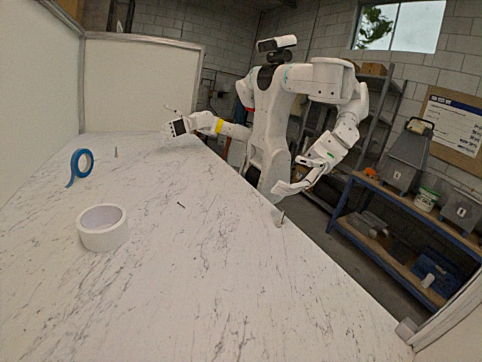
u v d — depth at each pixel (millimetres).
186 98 1168
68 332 158
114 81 880
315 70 482
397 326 260
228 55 3688
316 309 288
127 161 654
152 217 409
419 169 1096
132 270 277
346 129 545
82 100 812
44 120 469
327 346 230
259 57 3802
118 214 342
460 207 876
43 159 488
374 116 1543
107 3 689
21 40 243
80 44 647
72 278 223
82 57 692
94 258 270
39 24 291
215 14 3042
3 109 248
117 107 969
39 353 119
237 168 3061
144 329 203
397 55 1502
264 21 3467
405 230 1599
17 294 158
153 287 262
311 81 511
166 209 449
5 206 276
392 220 1858
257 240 423
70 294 201
